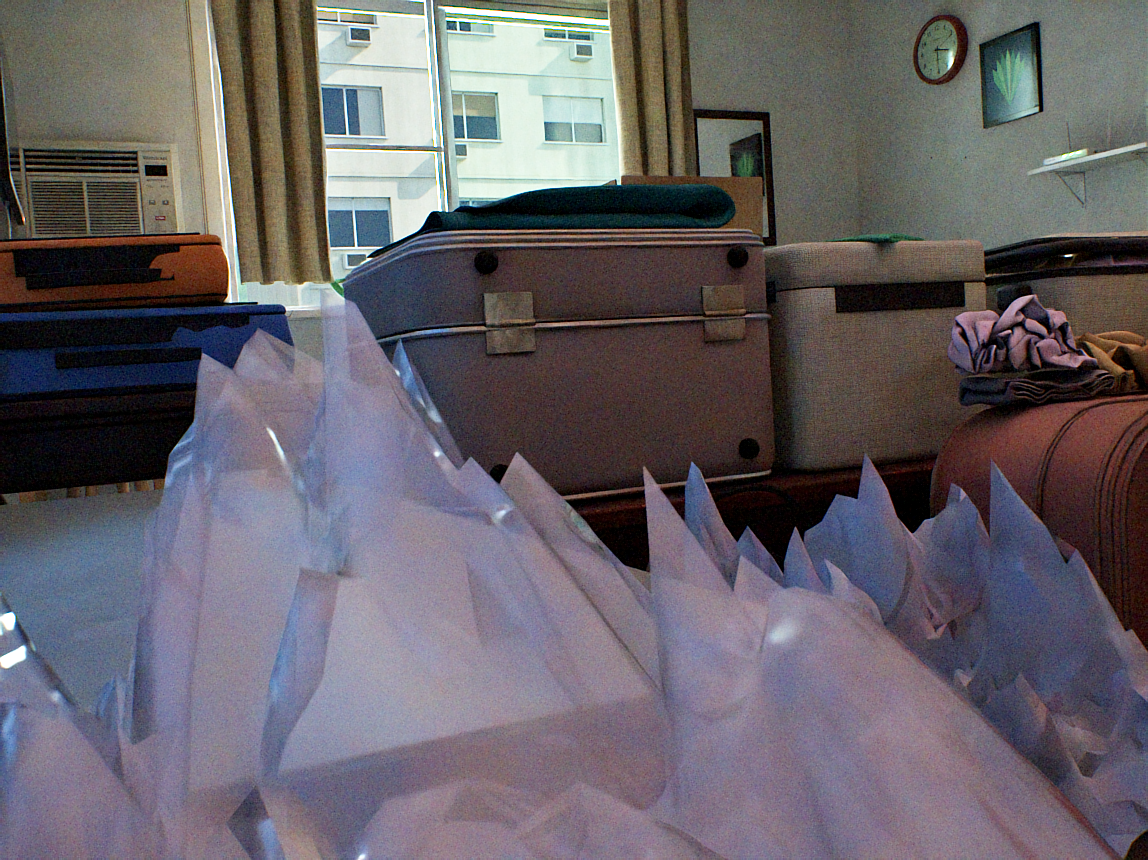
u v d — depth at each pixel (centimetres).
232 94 371.1
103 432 126.1
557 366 102.9
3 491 121.9
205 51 395.1
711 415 110.2
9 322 119.8
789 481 112.2
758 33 496.8
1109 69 393.3
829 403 117.7
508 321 100.0
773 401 121.4
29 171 368.7
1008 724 33.5
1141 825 32.0
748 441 111.1
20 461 122.6
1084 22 401.1
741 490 74.2
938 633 45.1
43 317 121.5
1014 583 40.1
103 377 124.5
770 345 121.1
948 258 124.7
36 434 123.2
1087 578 39.1
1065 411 104.8
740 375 111.6
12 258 121.6
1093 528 95.1
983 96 444.6
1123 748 33.6
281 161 379.3
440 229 100.7
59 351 122.6
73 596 53.8
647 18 439.4
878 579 45.9
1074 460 98.0
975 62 450.0
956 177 464.9
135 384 125.9
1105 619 38.7
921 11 475.4
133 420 125.8
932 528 50.8
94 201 374.0
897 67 491.8
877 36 502.0
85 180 369.8
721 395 110.7
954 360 110.7
